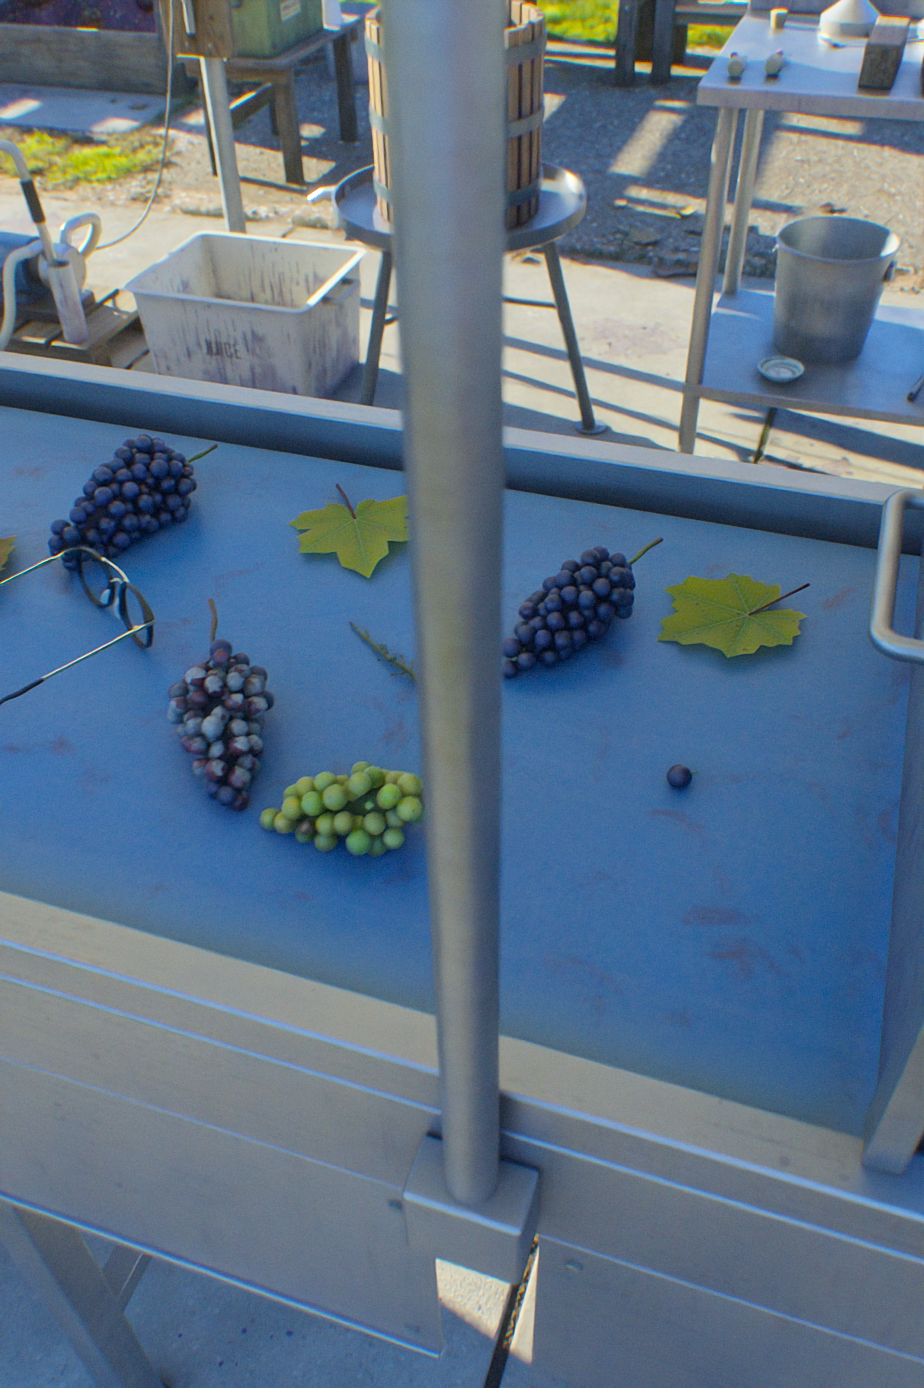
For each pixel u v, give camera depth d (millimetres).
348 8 5268
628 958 612
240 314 2775
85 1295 1033
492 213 244
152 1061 621
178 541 909
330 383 2996
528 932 626
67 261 2981
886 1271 512
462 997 428
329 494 956
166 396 1030
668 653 797
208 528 922
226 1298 1366
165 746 738
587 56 5509
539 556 885
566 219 2482
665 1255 572
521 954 615
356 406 1001
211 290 3169
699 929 625
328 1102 584
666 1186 527
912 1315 530
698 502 925
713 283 2313
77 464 1000
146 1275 1387
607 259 3675
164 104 5043
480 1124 493
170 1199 749
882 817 682
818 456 2757
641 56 5407
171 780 716
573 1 6338
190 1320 1349
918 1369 564
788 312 2479
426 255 246
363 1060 544
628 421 2898
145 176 4340
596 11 6062
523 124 2393
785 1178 491
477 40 220
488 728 341
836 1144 501
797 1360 601
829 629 813
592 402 2975
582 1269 612
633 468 924
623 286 3513
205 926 633
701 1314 603
